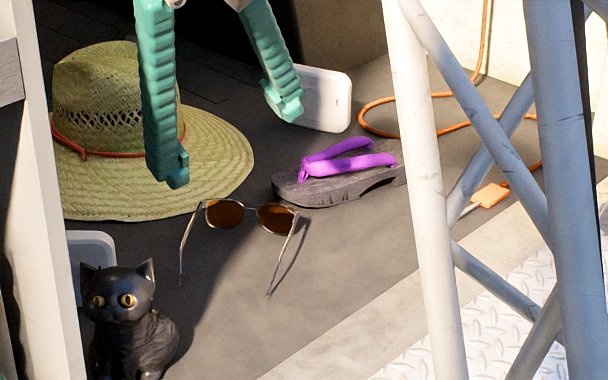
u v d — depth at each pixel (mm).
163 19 892
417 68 318
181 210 1370
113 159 1409
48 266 876
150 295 1035
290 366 1093
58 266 878
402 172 1423
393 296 1201
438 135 1562
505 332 1171
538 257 1275
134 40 1655
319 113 1561
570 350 251
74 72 1410
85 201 1364
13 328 990
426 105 320
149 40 908
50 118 1555
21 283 933
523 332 1177
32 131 804
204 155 1457
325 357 1106
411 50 317
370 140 1453
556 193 245
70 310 909
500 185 1419
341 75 1525
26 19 762
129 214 1355
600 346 248
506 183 1424
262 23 982
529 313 340
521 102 333
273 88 1108
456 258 330
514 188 267
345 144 1427
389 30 318
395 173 1417
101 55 1452
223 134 1538
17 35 761
